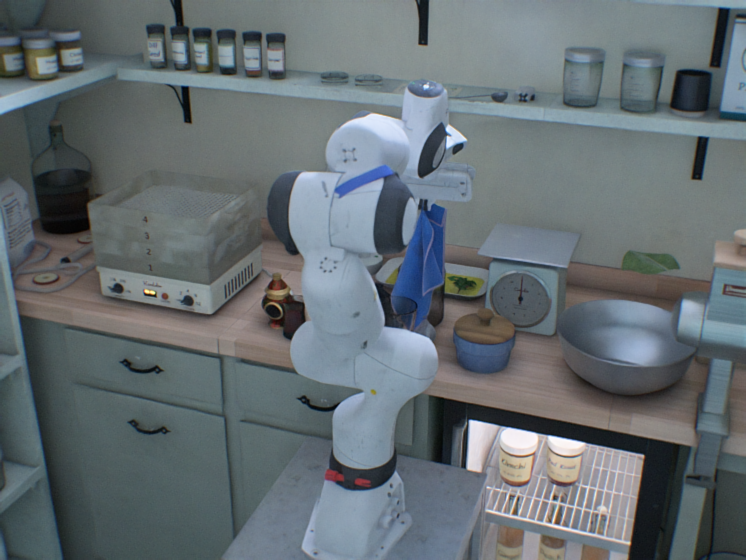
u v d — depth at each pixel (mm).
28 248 2422
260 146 2466
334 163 1324
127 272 2139
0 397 2264
